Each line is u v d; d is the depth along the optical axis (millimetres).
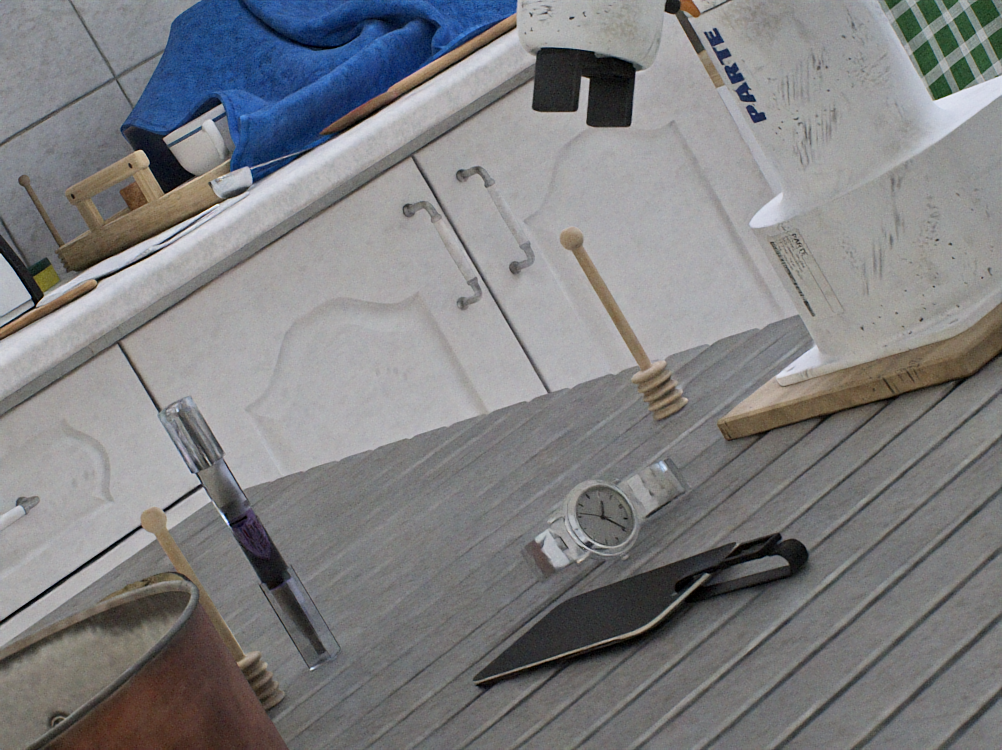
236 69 2940
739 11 1332
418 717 1236
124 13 3209
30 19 3144
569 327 2717
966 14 2922
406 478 1796
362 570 1599
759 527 1227
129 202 2866
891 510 1142
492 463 1695
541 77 1208
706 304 2810
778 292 2862
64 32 3164
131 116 2944
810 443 1318
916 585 1033
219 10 2974
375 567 1588
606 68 1225
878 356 1344
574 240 1533
